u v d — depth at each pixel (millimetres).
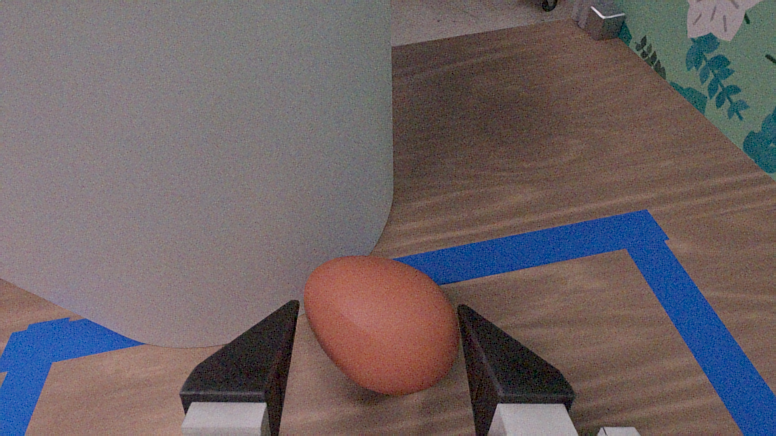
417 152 348
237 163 145
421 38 1945
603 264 264
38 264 152
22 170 113
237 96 128
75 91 102
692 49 348
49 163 114
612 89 383
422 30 1995
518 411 125
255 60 125
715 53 327
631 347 229
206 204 150
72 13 90
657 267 260
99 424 225
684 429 202
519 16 2008
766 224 274
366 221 251
